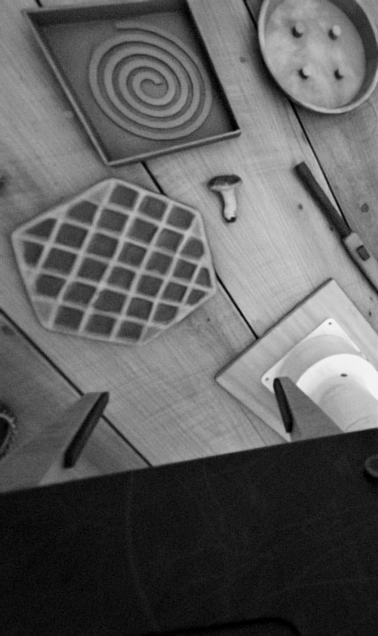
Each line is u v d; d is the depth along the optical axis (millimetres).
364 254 468
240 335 441
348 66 442
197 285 392
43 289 334
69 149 336
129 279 364
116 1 310
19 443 356
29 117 319
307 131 438
